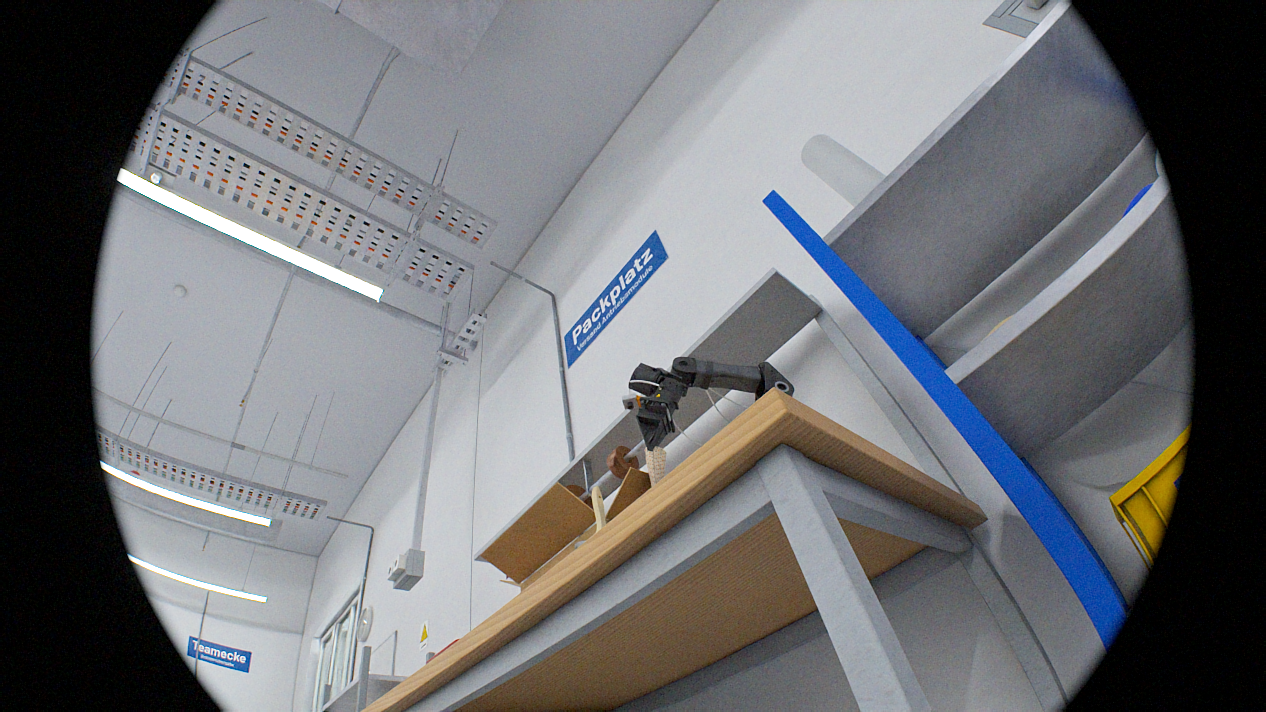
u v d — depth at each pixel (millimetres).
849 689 1057
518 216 4080
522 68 3324
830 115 1894
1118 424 850
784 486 534
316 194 2447
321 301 4192
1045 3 1260
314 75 3020
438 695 955
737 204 2151
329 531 6572
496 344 3973
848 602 430
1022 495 552
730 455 559
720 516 591
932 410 1178
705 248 2210
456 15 2470
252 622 5723
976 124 835
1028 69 772
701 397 1635
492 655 856
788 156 2003
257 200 2382
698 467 590
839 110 1863
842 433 609
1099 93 823
